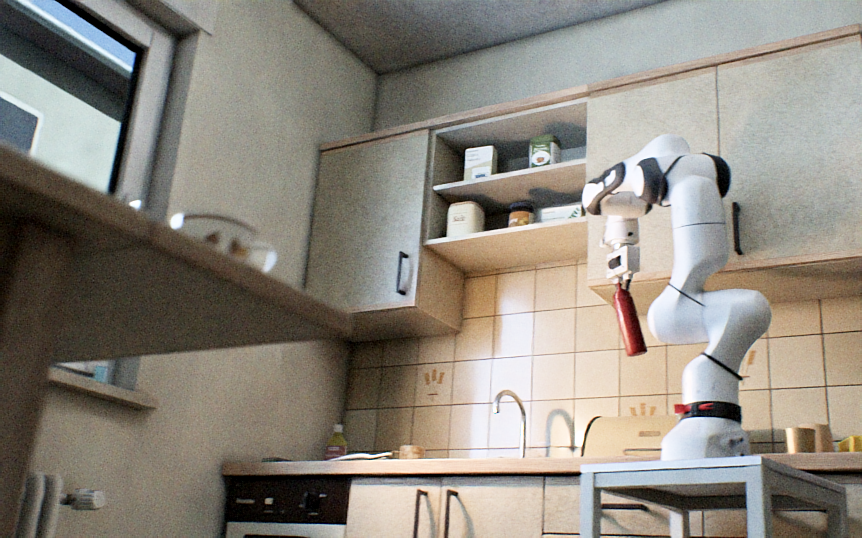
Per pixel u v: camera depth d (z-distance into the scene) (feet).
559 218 10.077
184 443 9.341
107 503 8.475
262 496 9.406
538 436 10.176
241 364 10.171
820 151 8.565
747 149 8.932
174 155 9.773
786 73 8.987
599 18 11.626
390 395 11.336
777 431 8.942
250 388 10.245
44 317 2.327
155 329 3.239
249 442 10.128
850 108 8.555
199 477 9.455
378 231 10.926
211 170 10.145
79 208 2.268
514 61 12.097
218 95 10.385
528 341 10.623
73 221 2.337
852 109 8.542
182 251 2.537
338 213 11.341
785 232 8.481
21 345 2.263
